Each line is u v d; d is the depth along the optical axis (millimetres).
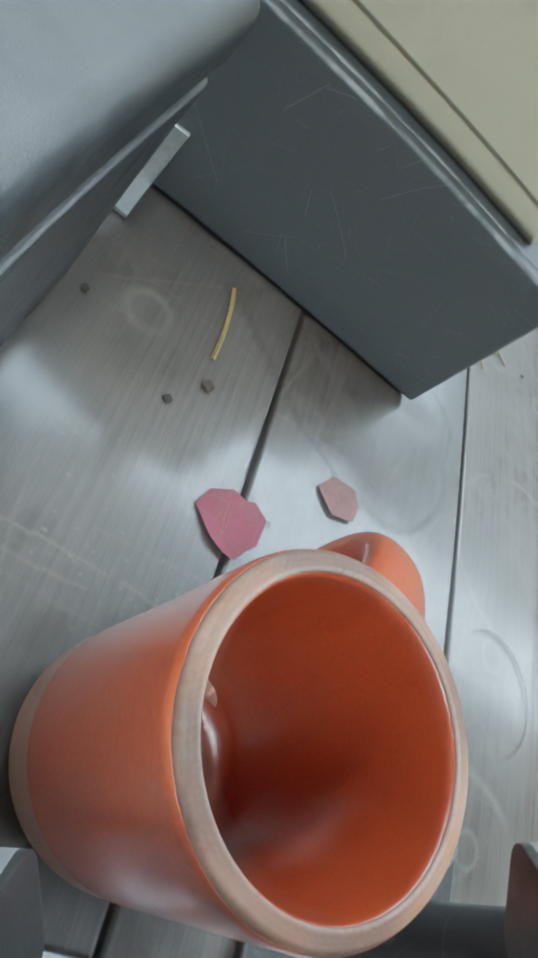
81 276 269
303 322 357
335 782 182
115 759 125
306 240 319
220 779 219
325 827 173
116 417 257
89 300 267
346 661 180
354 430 352
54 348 249
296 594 161
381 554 180
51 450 233
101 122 107
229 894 106
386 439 368
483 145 279
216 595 128
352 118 265
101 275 276
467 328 339
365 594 158
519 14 233
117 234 290
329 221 308
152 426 267
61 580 219
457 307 330
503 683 362
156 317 288
